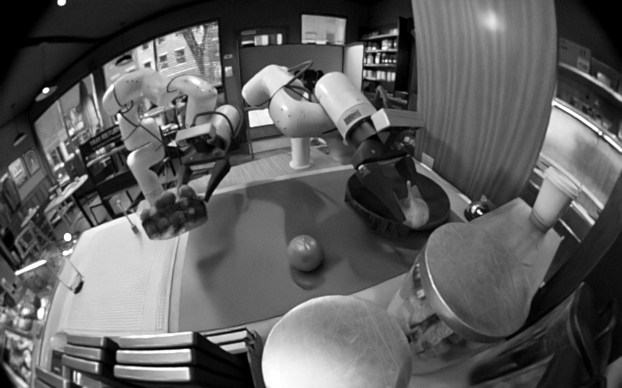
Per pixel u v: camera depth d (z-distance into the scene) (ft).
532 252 0.652
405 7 5.339
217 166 1.165
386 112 0.707
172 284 1.009
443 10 0.821
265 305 0.960
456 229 0.586
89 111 4.631
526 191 2.777
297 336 0.472
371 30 8.259
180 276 1.060
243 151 10.079
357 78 8.662
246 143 11.091
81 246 1.136
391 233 1.299
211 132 1.068
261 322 0.893
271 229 1.389
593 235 0.316
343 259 1.194
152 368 0.231
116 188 4.015
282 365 0.409
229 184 2.963
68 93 3.349
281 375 0.389
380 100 8.650
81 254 1.058
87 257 1.037
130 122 1.302
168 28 4.979
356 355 0.430
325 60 8.970
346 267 1.149
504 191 1.229
